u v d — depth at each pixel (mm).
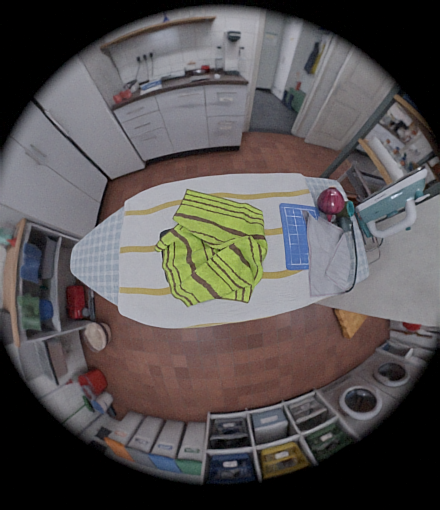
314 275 274
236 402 807
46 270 584
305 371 870
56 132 431
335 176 1441
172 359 941
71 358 673
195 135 1167
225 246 260
